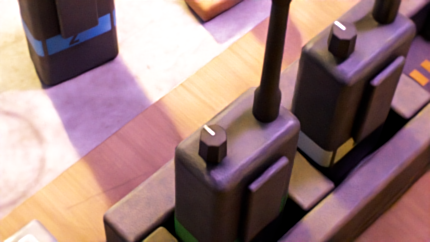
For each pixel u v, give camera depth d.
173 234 0.498
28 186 0.563
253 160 0.404
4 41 0.627
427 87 0.573
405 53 0.462
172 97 0.581
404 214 0.538
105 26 0.582
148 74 0.613
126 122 0.591
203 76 0.591
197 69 0.617
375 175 0.492
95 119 0.592
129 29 0.635
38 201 0.537
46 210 0.534
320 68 0.438
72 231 0.527
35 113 0.594
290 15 0.622
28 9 0.538
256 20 0.642
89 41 0.586
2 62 0.616
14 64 0.616
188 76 0.613
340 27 0.424
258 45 0.607
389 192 0.510
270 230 0.491
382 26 0.448
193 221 0.440
